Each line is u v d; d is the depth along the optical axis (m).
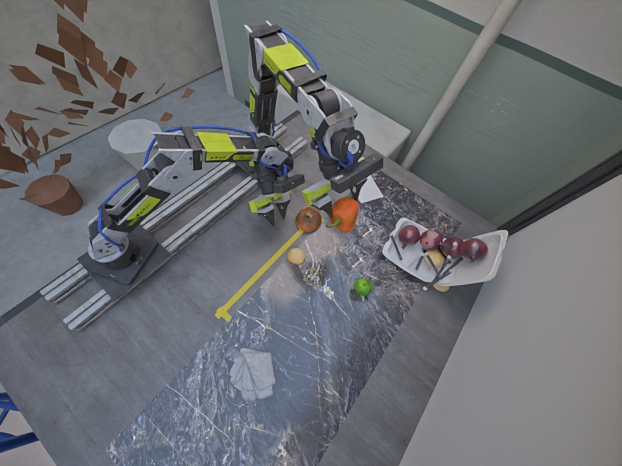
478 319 0.765
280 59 0.526
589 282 0.509
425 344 0.776
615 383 0.357
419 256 0.896
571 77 0.931
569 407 0.387
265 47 0.540
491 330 0.676
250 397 0.655
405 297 0.838
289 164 0.774
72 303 0.729
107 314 0.725
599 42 0.839
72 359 0.667
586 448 0.336
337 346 0.747
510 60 1.005
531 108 1.061
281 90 1.450
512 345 0.574
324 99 0.484
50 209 1.565
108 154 1.939
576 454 0.341
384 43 1.254
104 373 0.660
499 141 1.218
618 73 0.856
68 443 0.591
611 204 0.604
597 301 0.465
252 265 0.836
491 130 1.209
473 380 0.607
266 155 0.678
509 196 1.361
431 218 0.999
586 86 0.922
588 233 0.605
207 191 0.940
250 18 1.667
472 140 1.293
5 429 1.053
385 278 0.862
